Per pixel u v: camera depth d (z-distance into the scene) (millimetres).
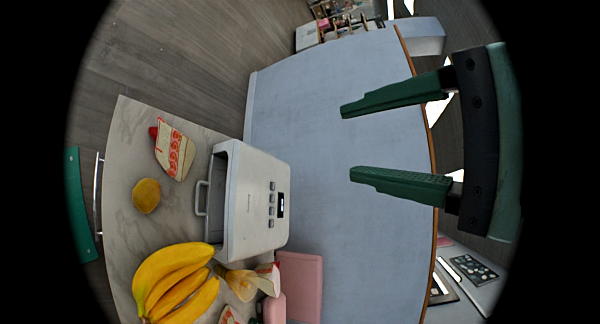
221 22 1150
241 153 294
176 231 244
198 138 311
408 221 727
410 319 580
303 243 1017
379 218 814
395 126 833
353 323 751
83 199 270
